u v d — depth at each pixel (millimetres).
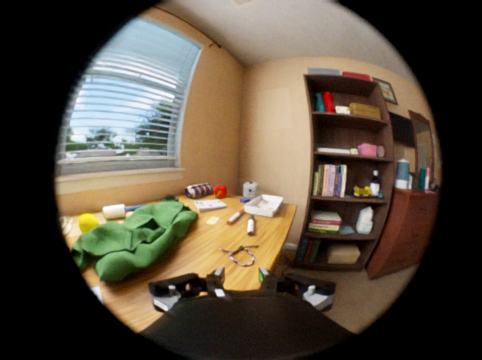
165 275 140
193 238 299
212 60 806
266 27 543
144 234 201
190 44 537
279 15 346
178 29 327
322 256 876
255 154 1339
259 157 1319
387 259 299
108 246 94
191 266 189
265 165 1294
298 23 399
